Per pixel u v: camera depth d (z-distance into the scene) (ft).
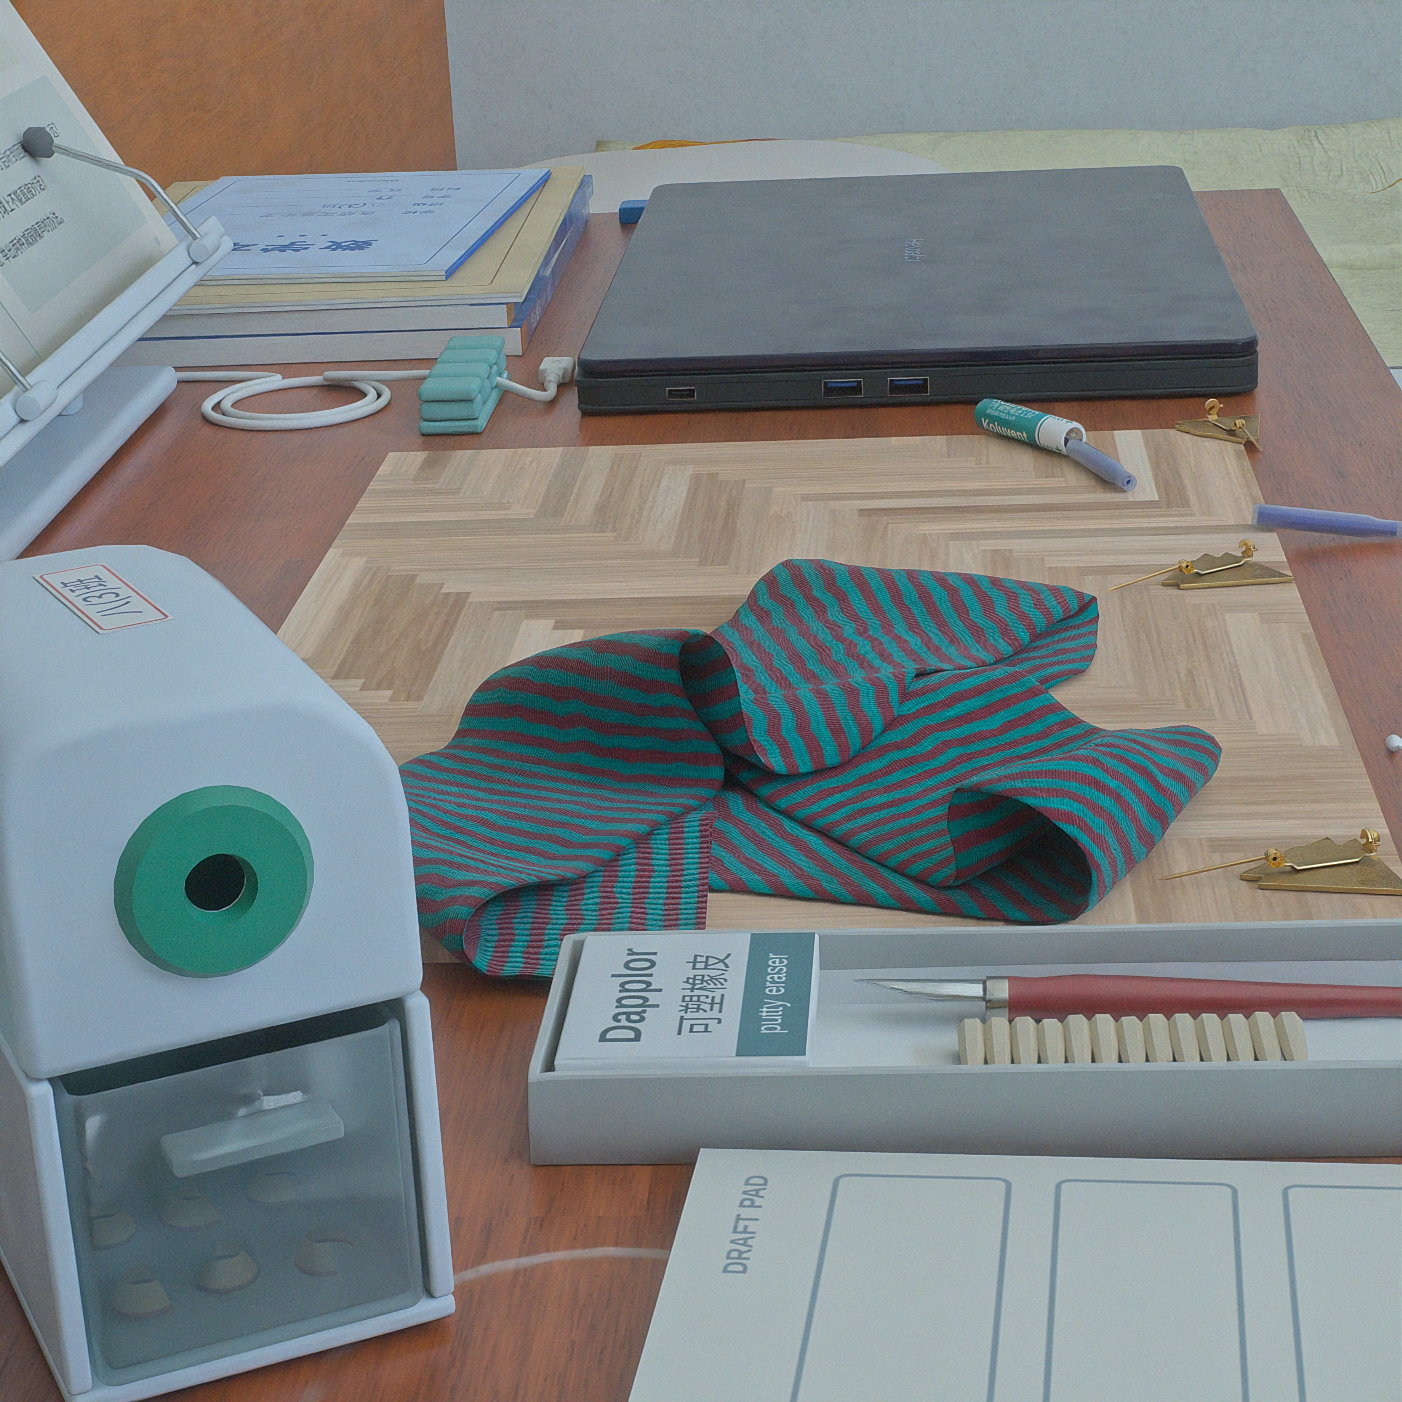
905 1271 1.567
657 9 8.348
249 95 5.915
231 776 1.426
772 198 4.152
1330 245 6.955
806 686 2.385
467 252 3.791
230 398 3.457
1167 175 4.167
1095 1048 1.782
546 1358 1.539
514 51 8.415
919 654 2.431
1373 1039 1.811
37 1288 1.520
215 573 2.850
